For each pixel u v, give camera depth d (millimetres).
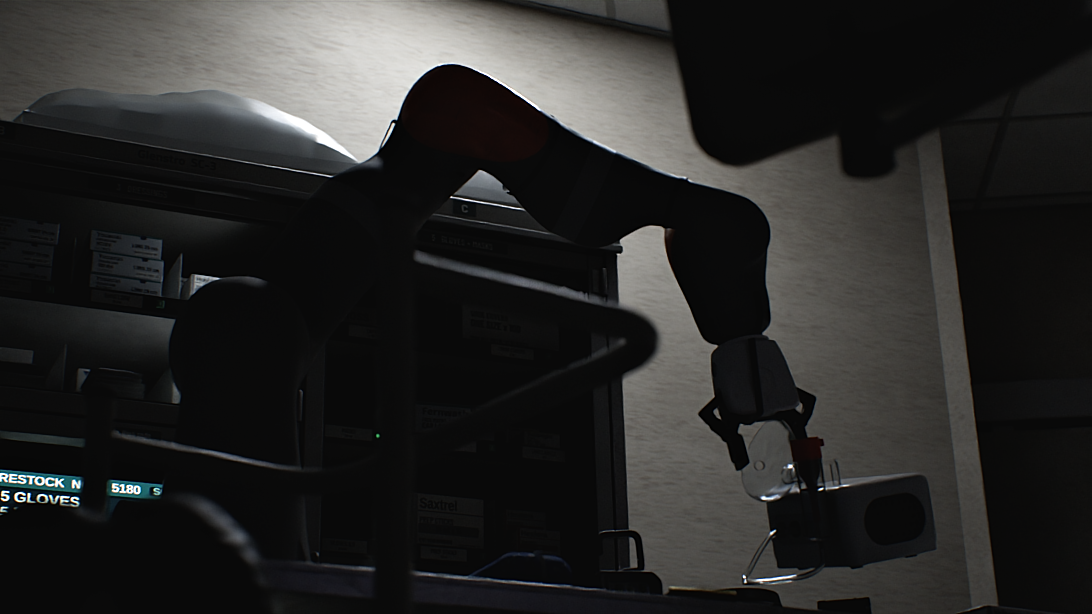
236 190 3341
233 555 833
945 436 4845
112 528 882
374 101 4439
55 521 971
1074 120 5489
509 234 3567
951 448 4838
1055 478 5640
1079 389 5706
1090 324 5919
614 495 3468
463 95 2224
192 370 2037
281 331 2063
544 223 2315
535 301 1081
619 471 3490
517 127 2243
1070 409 5683
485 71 4622
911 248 5045
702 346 4601
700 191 2277
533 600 1729
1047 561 5540
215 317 2047
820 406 4696
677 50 1277
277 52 4368
